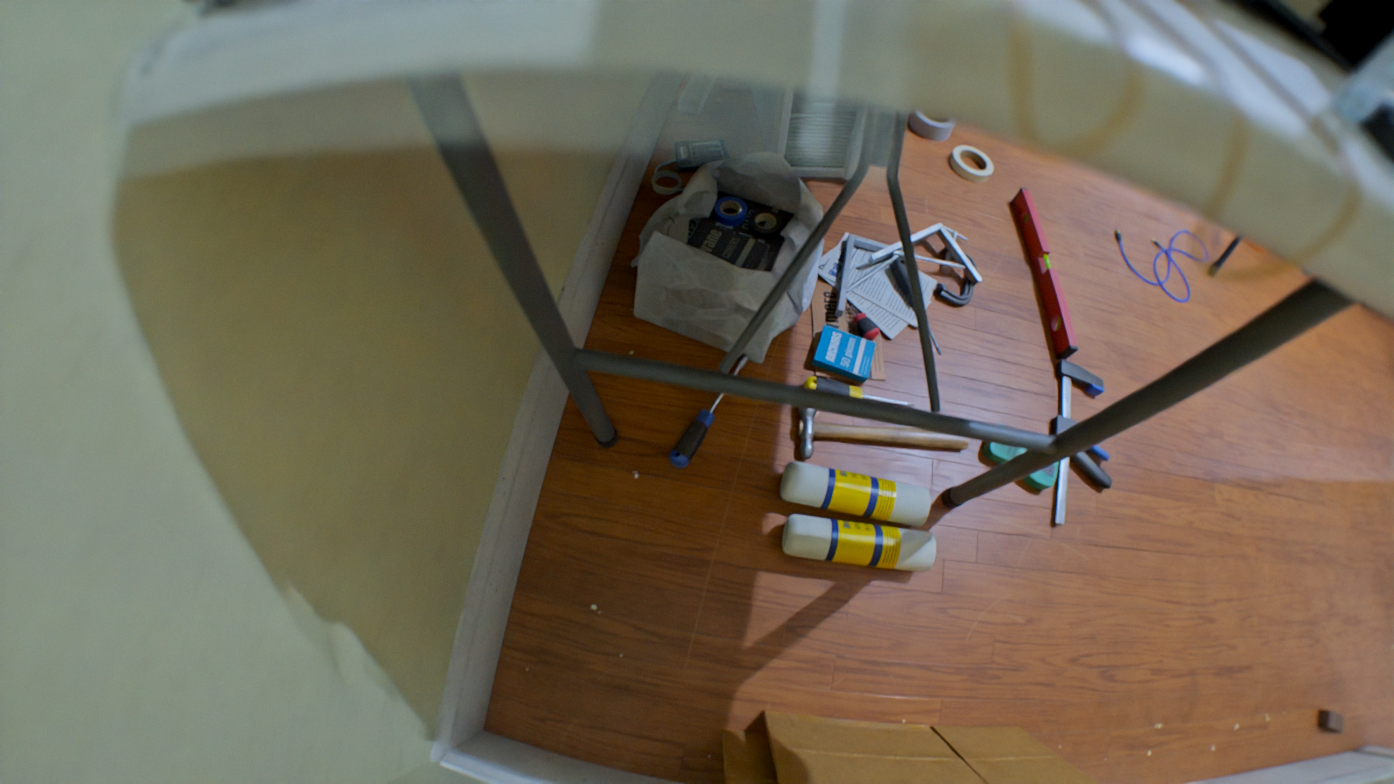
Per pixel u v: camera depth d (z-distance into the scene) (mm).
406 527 446
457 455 534
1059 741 612
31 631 107
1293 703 569
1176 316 934
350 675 360
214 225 195
